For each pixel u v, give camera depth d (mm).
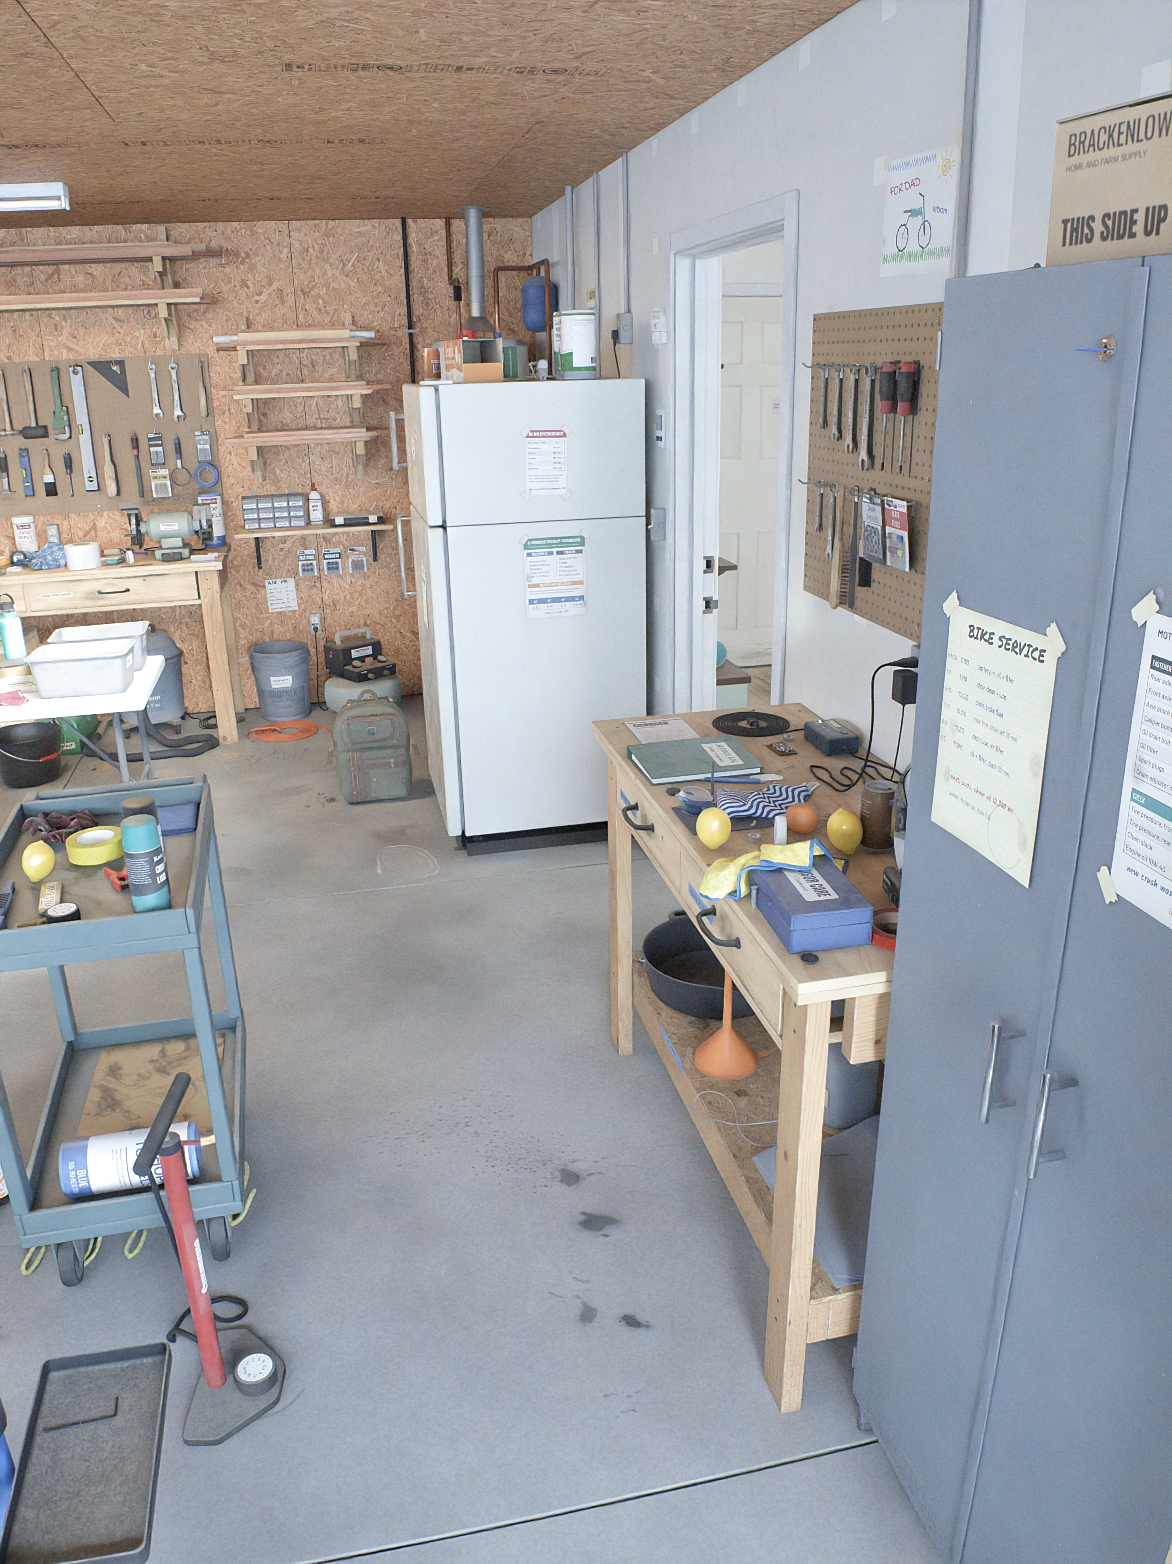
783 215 2667
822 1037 1695
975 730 1334
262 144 3543
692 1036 2637
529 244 5678
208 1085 2144
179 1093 1884
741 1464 1870
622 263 4115
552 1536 1756
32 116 2974
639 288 3940
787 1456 1881
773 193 2747
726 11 2291
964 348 1274
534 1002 3283
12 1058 3052
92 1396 1201
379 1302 2229
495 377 3747
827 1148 2231
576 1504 1808
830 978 1628
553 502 3883
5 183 3973
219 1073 2148
